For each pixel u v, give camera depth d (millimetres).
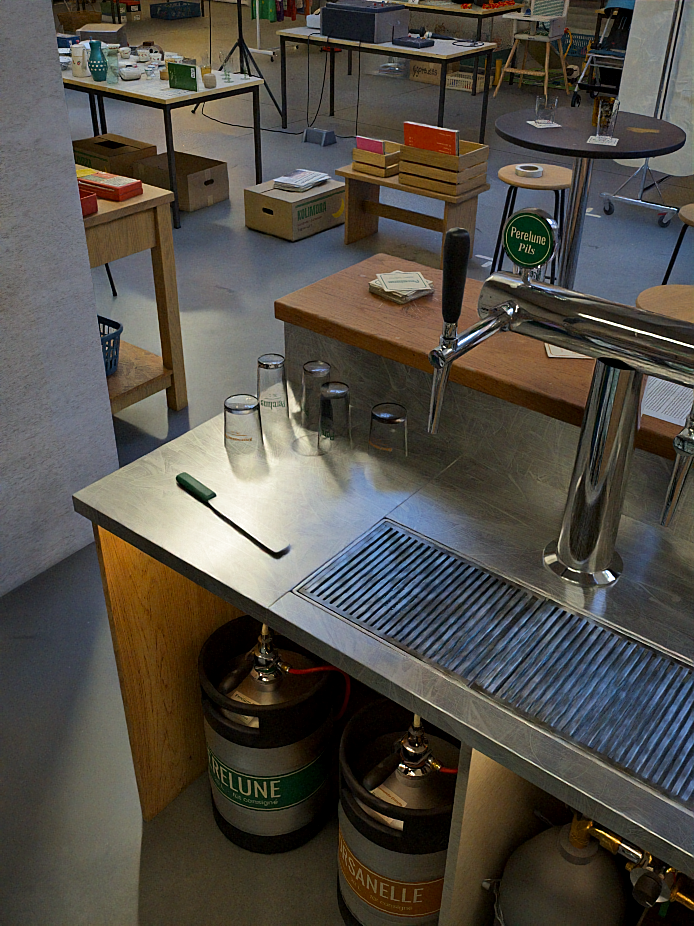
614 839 1331
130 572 1711
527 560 1418
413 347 1636
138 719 1894
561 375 1554
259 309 4463
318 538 1456
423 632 1329
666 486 1450
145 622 1799
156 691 1910
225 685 1749
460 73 9184
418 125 4603
